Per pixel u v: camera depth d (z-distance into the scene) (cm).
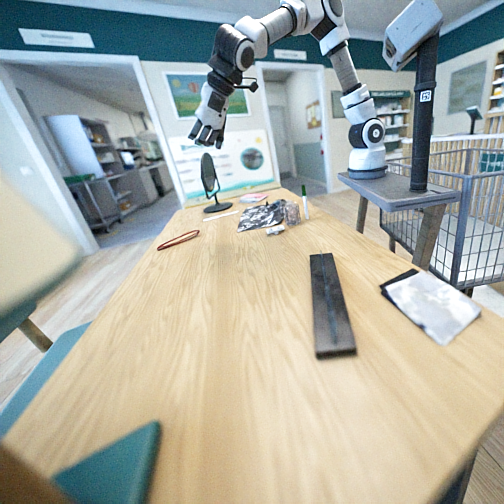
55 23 182.0
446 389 21.3
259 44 45.0
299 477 16.8
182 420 21.4
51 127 293.0
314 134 412.3
